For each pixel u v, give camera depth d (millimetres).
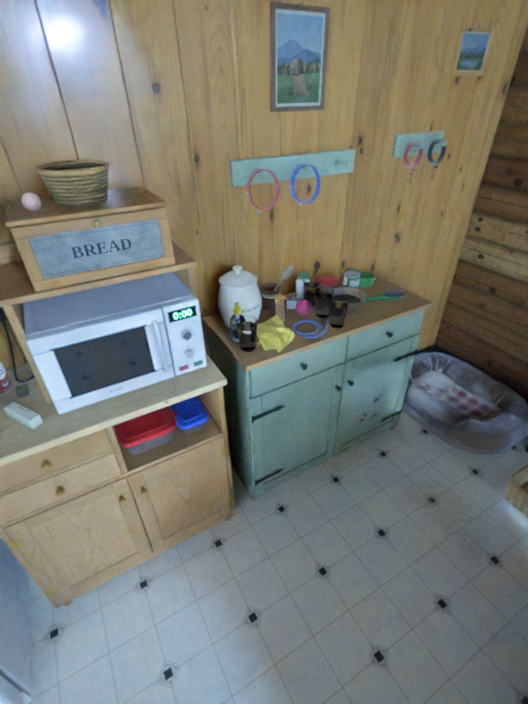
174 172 1339
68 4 1008
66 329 1037
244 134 1396
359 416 1965
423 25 1543
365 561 1630
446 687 1289
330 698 1267
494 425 2049
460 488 1924
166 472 1397
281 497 1890
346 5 1357
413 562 1625
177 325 1192
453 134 1913
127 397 1221
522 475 1880
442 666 1335
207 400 1512
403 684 1295
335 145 1608
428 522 1774
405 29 1513
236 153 1415
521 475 1872
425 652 1368
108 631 1430
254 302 1513
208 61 1228
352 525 1765
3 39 981
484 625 1435
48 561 1313
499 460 2067
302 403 1663
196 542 1706
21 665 1237
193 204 1428
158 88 1196
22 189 1149
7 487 1092
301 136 1511
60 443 1090
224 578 1579
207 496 1594
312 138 1539
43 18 998
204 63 1225
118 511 1371
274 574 1590
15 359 1380
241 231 1583
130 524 1432
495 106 1964
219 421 1440
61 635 1422
